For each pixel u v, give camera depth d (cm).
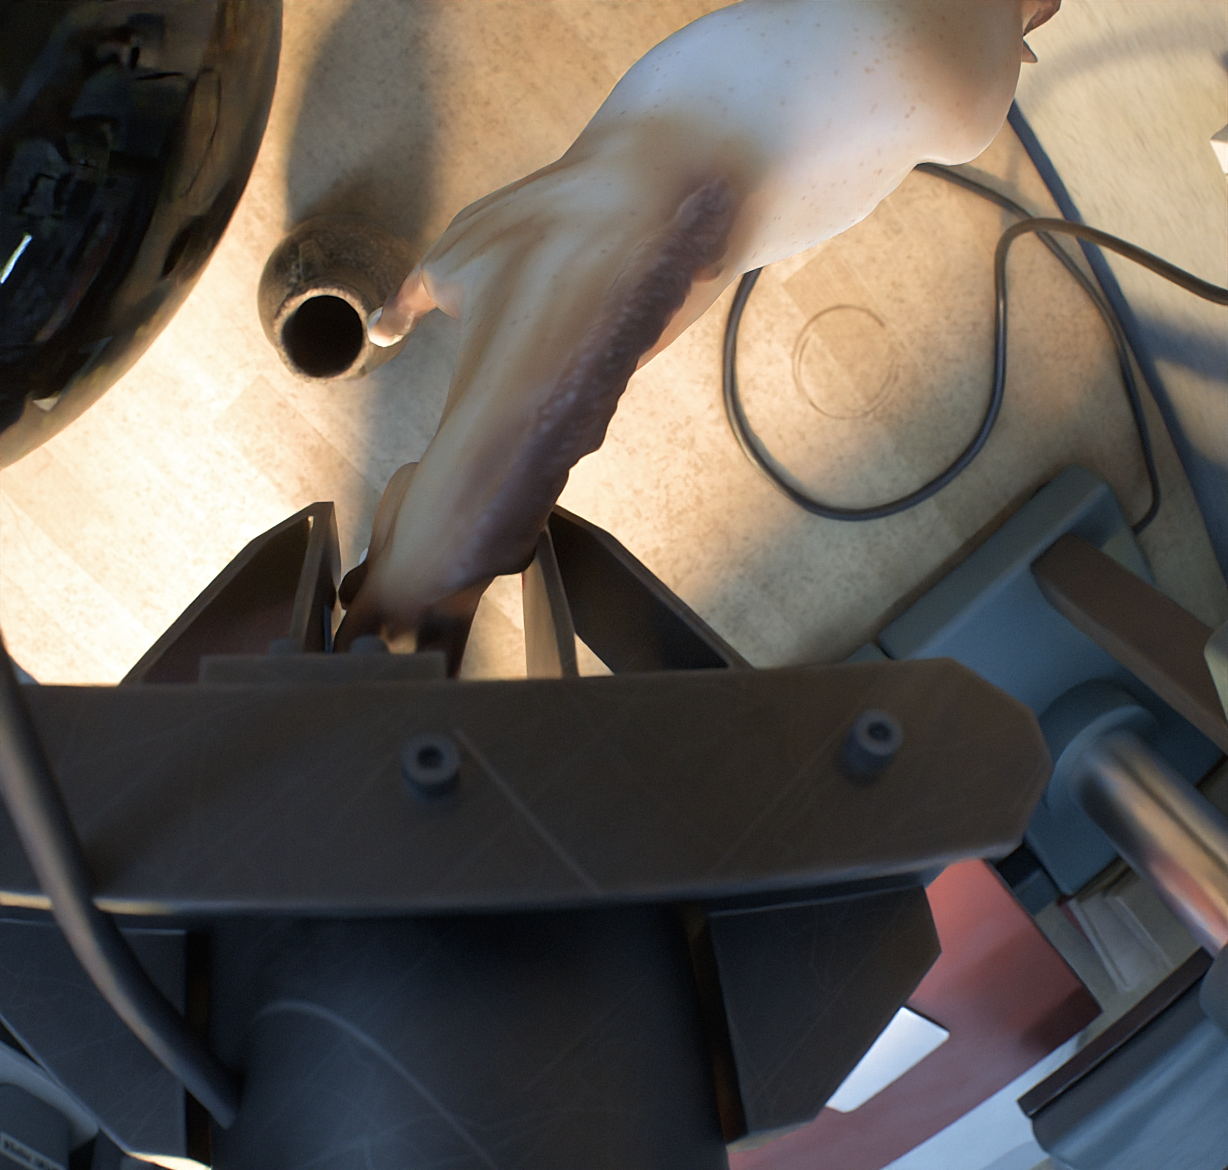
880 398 59.2
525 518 12.9
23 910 8.8
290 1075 7.6
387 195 48.7
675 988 9.4
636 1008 8.7
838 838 7.8
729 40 15.1
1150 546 68.8
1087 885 82.6
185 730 7.6
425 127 47.6
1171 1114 57.8
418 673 8.7
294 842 7.1
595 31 47.2
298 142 46.4
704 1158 8.2
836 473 60.7
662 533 59.9
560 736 8.1
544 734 8.1
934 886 55.3
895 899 10.8
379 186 48.4
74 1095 7.9
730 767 8.1
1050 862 72.0
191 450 51.8
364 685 8.1
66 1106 149.4
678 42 15.8
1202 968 56.5
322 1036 7.7
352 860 7.1
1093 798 59.8
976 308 58.1
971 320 58.3
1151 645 48.1
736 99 15.0
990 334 59.0
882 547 63.5
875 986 10.1
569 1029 8.1
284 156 46.6
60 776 7.1
